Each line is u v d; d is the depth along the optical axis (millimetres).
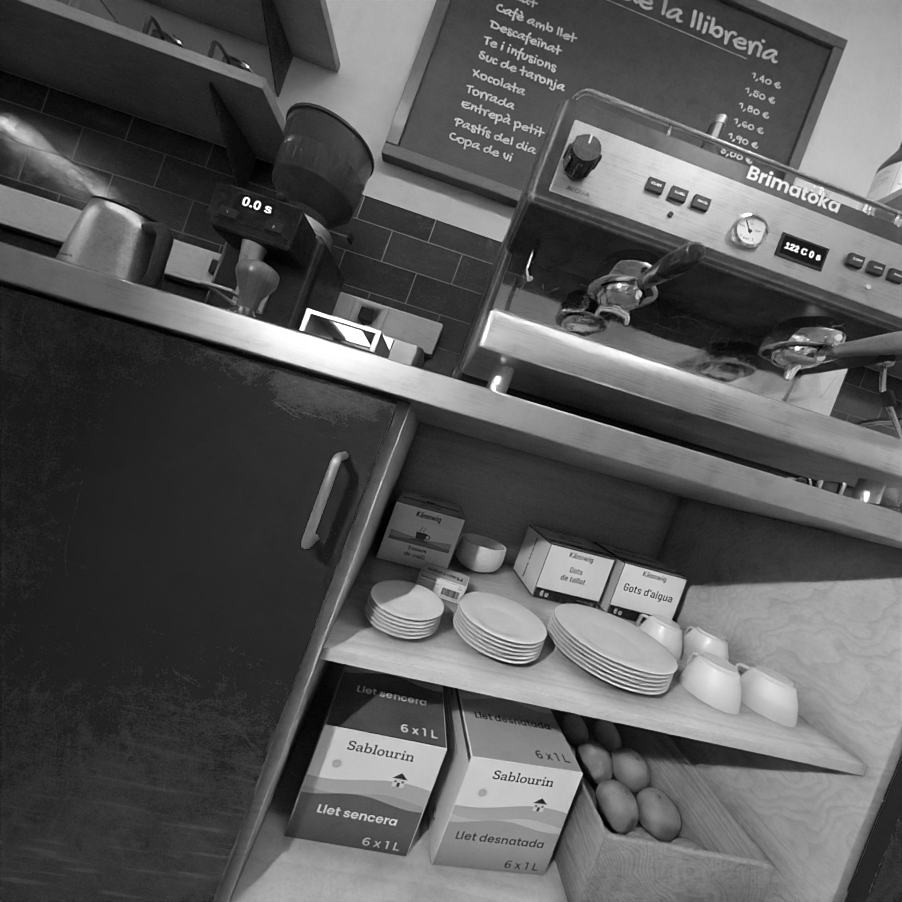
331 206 747
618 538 1019
